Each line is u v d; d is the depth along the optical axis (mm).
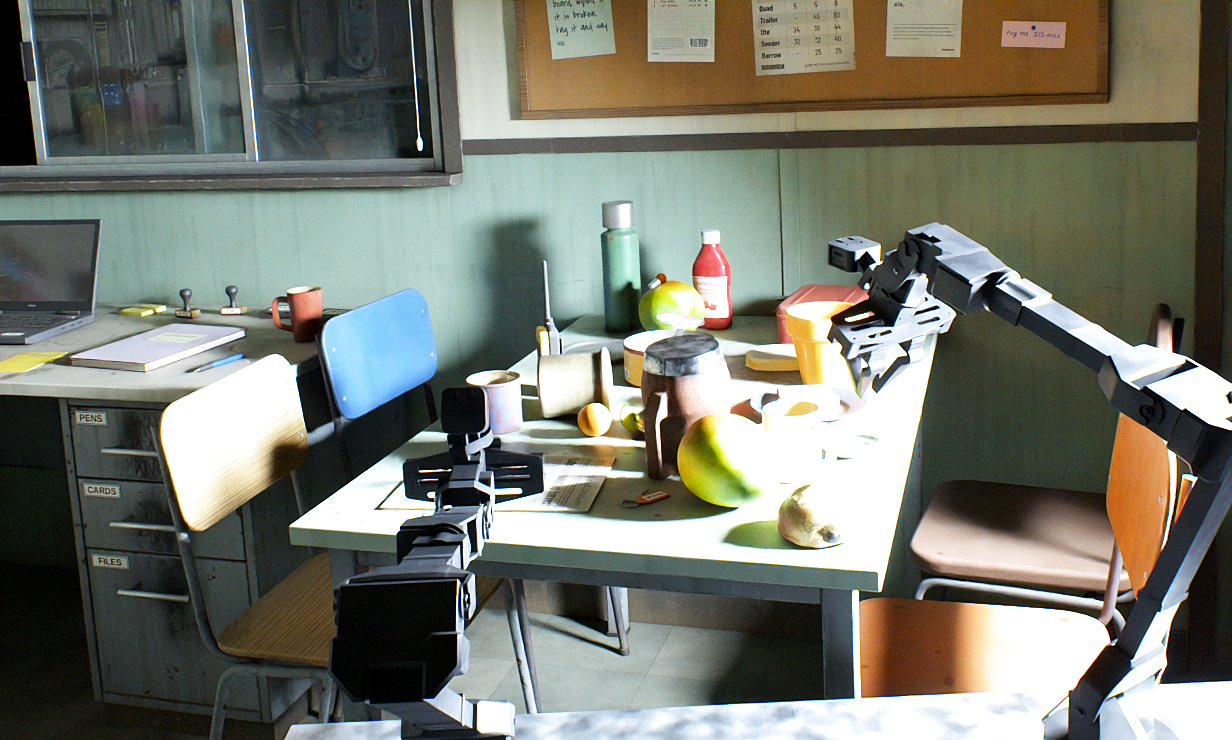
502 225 2899
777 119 2679
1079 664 1785
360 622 924
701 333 2336
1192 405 1043
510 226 2893
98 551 2525
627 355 2252
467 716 1102
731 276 2762
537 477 1343
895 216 2639
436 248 2956
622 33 2734
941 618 1941
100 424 2472
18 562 3472
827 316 2257
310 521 1685
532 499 1714
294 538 1674
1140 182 2492
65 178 3228
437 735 1127
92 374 2519
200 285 3160
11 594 3269
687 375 1757
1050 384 2603
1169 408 1050
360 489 1796
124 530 2498
